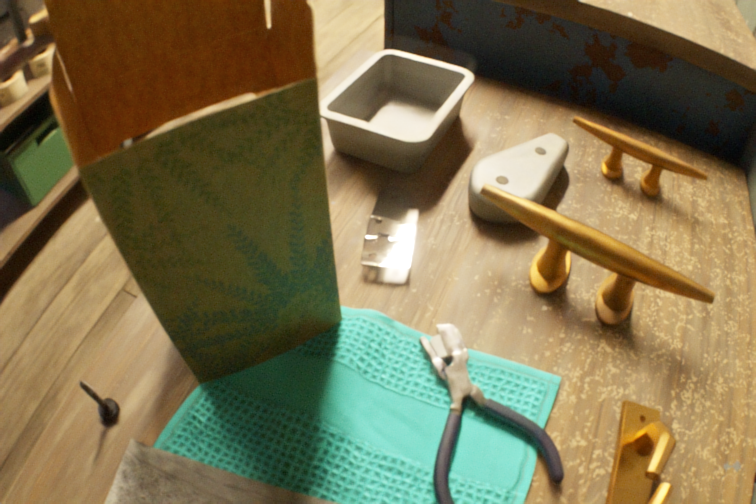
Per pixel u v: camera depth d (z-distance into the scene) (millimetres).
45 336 1316
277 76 281
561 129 530
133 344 360
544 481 299
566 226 362
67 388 1214
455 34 608
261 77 280
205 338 305
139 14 212
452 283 400
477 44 606
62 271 1477
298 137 241
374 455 311
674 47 479
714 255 419
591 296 391
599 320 375
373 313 373
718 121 520
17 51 1472
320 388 327
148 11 214
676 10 520
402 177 476
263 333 330
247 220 259
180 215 234
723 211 457
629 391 337
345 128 464
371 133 444
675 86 521
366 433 320
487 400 325
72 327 1343
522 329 373
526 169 440
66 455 297
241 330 316
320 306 345
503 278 403
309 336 361
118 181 202
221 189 237
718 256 418
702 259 415
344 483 298
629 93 559
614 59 537
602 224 441
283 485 293
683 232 437
